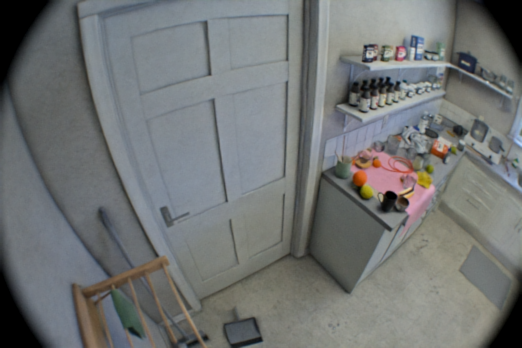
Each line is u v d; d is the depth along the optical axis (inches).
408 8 51.55
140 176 41.78
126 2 22.57
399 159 71.14
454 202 90.41
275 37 42.32
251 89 46.12
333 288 76.69
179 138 43.24
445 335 54.87
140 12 26.97
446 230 90.80
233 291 77.05
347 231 65.67
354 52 50.18
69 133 27.54
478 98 79.44
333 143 62.87
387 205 52.95
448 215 97.27
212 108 43.82
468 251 79.93
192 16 31.83
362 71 49.98
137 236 44.15
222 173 53.19
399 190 60.16
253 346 61.98
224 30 36.09
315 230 79.97
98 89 26.94
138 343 37.95
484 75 66.67
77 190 32.32
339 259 73.46
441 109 100.82
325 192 68.48
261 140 54.39
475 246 80.72
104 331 26.87
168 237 53.03
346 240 67.34
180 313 66.96
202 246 61.78
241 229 65.92
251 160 55.85
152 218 43.87
